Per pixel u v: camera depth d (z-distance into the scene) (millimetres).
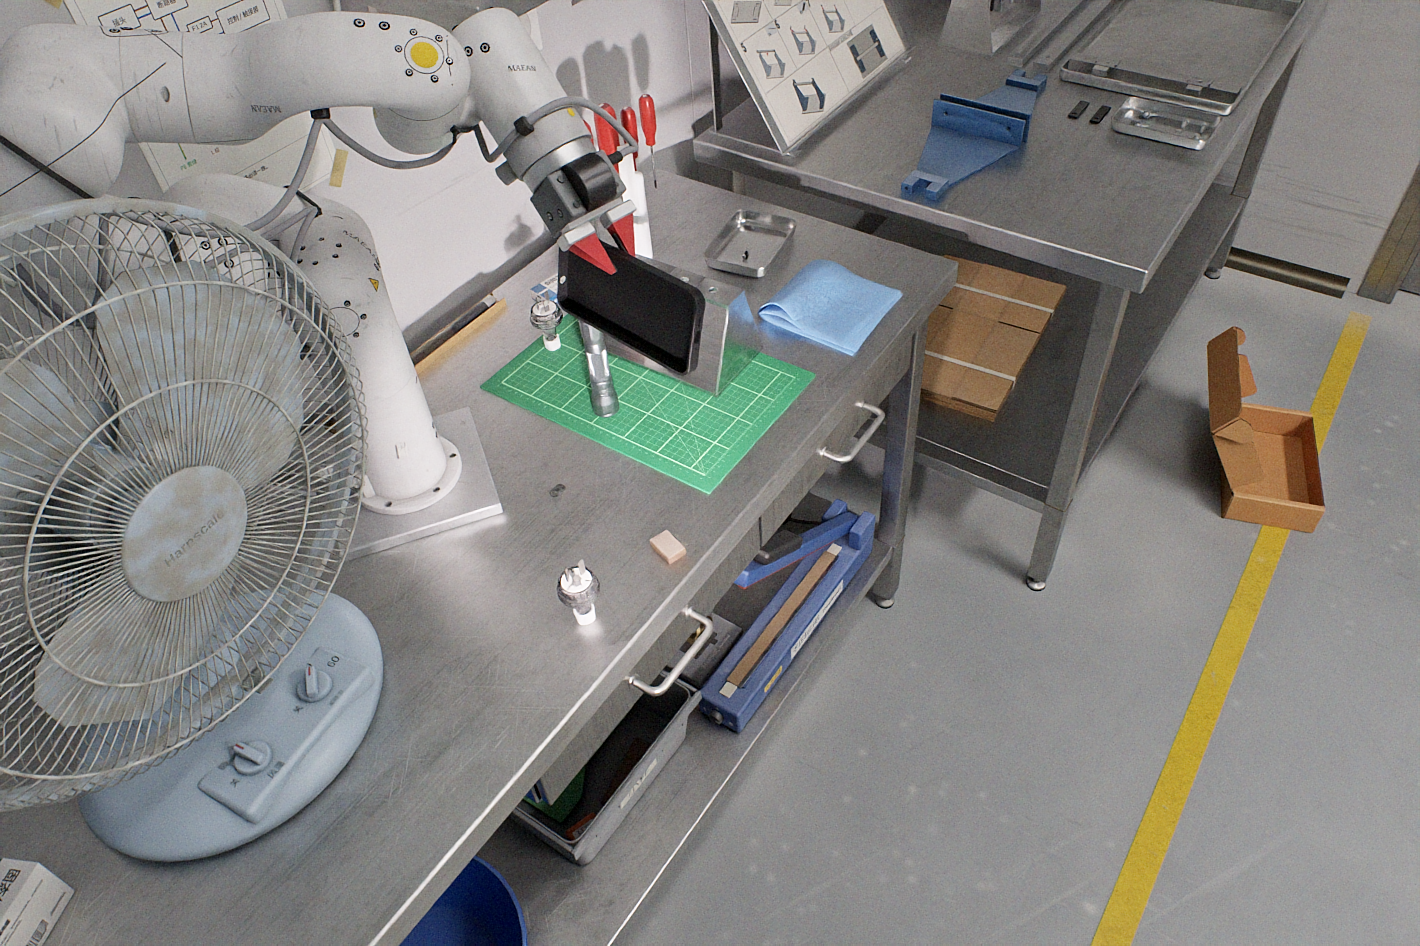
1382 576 2008
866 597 2039
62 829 928
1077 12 2034
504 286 1481
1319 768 1739
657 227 1567
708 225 1564
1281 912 1580
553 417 1275
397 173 1315
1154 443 2293
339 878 882
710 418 1258
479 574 1109
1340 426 2299
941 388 2050
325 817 922
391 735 977
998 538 2126
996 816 1710
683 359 915
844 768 1786
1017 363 2090
